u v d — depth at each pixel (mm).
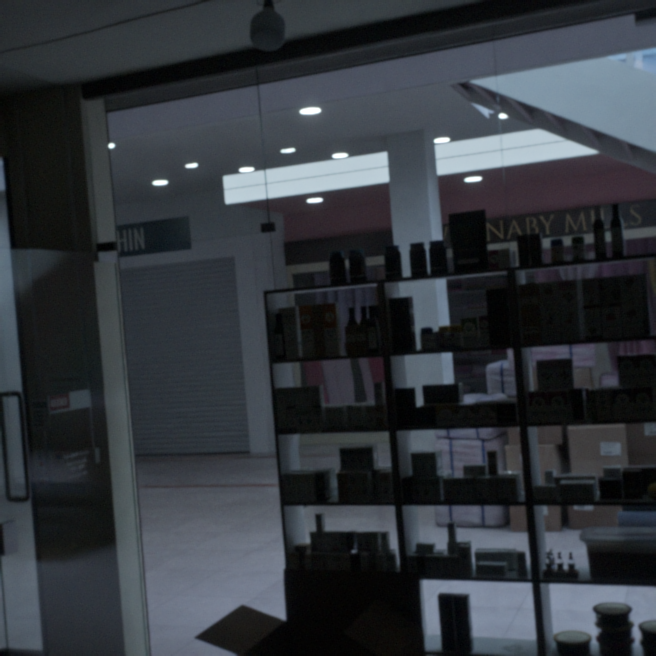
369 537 4230
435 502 4040
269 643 4099
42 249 5066
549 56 5172
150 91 5054
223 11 4014
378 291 4098
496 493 3950
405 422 4090
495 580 3956
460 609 4035
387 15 4241
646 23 4308
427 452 4142
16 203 5118
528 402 3941
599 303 3783
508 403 3918
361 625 3803
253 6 3981
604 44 5023
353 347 4168
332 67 4666
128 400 5152
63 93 4961
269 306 4317
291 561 4311
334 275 4183
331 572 4192
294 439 4471
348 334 4174
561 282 3825
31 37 4160
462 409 3992
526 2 4095
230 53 4629
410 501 4088
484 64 5226
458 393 4061
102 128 5111
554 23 4264
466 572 4006
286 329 4289
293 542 4376
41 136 5040
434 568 4066
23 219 5104
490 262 3928
